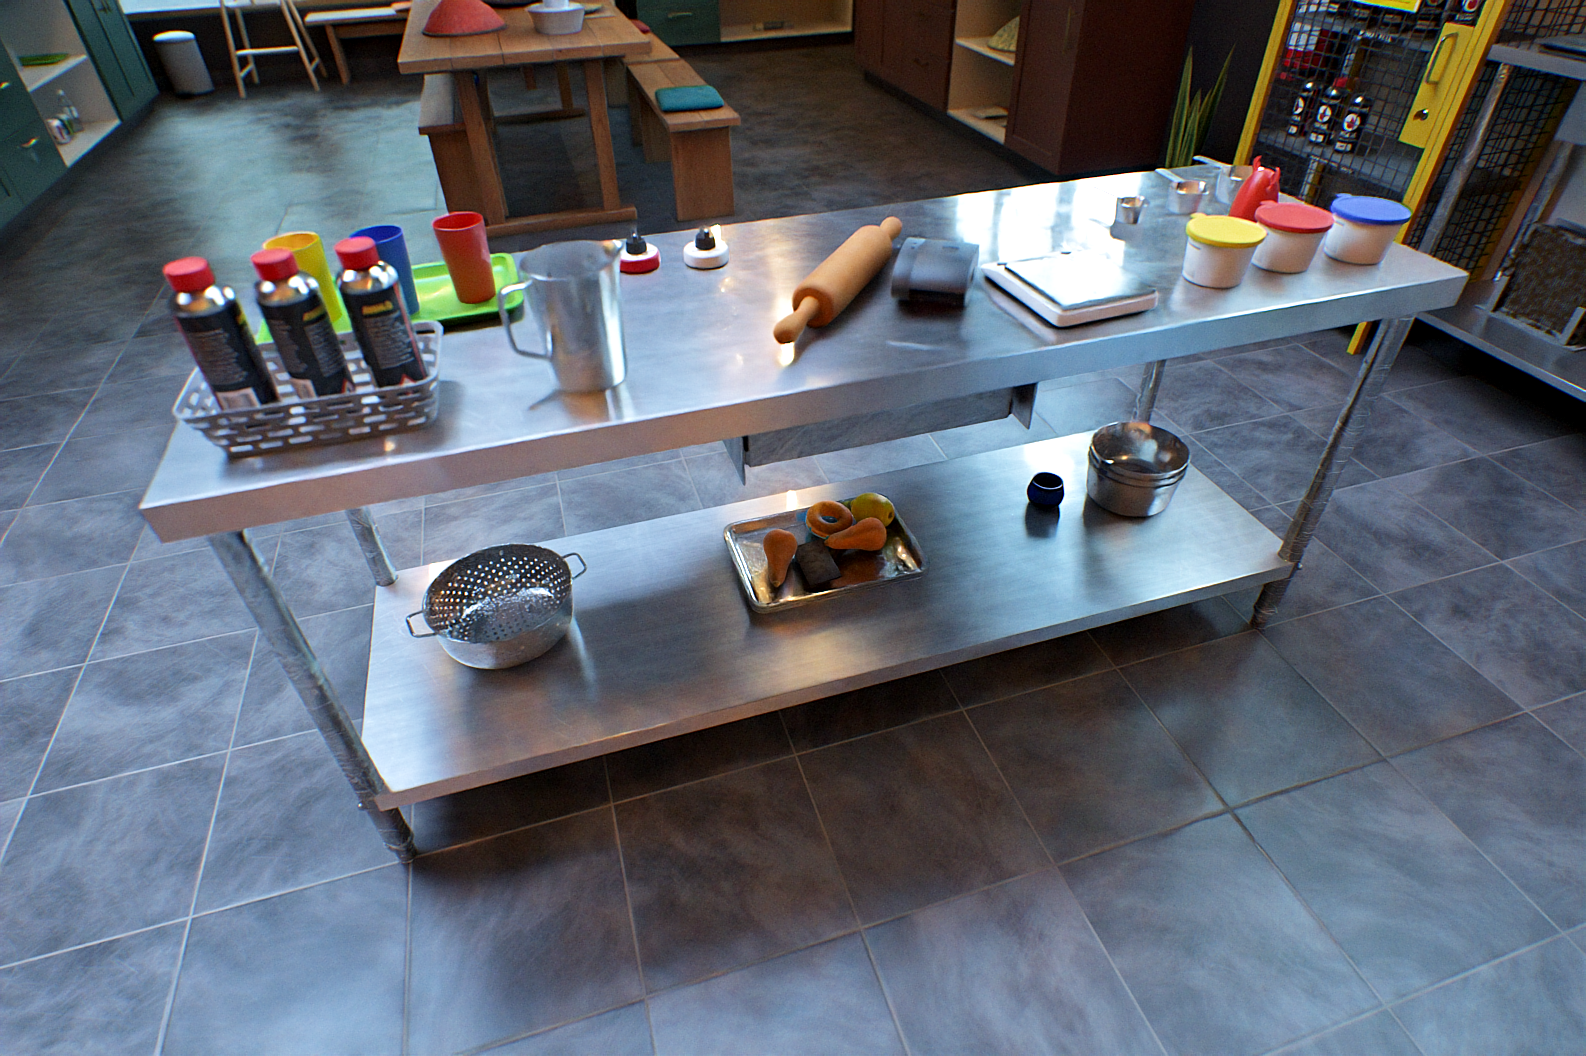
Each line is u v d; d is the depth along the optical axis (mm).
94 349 2979
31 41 4729
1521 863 1408
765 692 1470
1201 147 3483
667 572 1714
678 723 1433
